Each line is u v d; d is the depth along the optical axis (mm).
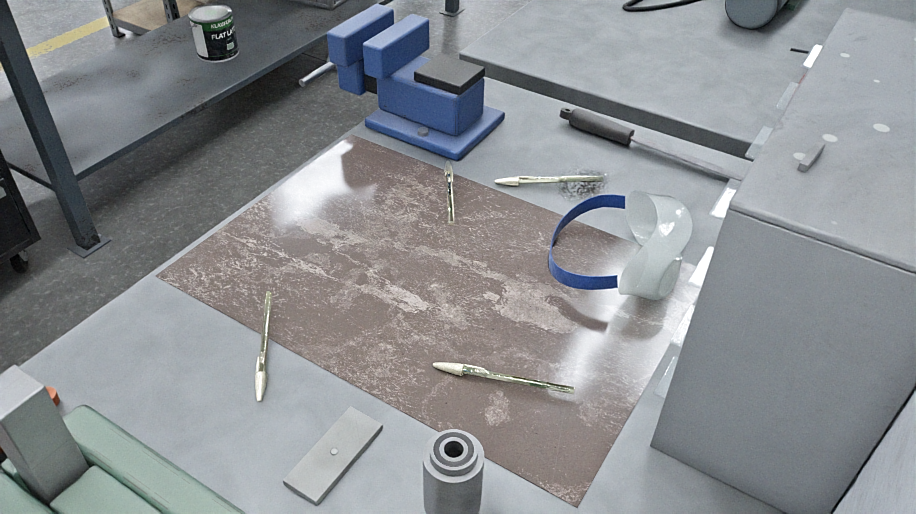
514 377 775
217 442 727
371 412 756
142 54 2758
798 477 646
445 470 615
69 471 357
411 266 918
